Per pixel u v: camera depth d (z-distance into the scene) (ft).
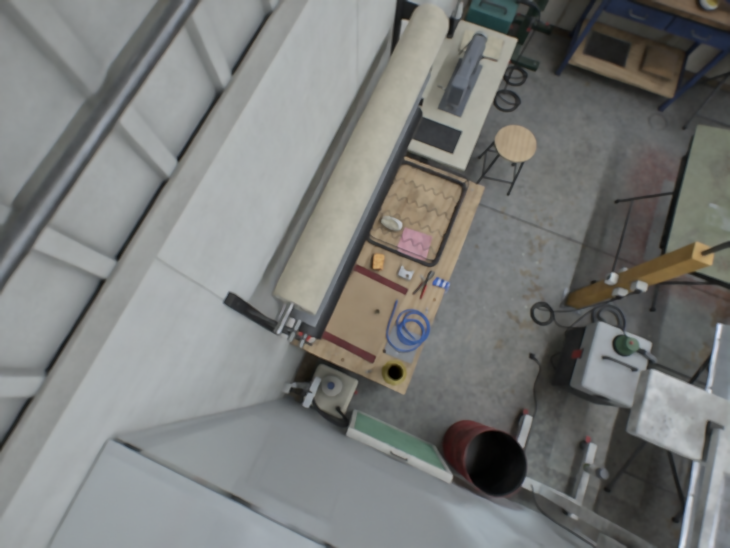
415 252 7.914
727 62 11.826
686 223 7.968
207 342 3.729
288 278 4.027
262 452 4.041
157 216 2.225
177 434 3.398
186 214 2.557
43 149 1.554
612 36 12.040
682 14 9.441
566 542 6.770
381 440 7.846
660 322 10.433
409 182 7.965
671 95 11.507
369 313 7.596
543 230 11.082
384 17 4.921
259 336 5.342
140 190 2.156
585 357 8.660
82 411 2.353
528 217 11.181
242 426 4.678
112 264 2.094
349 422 8.795
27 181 1.545
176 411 3.688
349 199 4.249
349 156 4.382
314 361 10.137
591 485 9.426
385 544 3.014
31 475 2.154
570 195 11.361
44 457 2.196
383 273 7.815
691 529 6.901
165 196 2.223
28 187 1.558
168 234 2.391
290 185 4.151
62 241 1.738
